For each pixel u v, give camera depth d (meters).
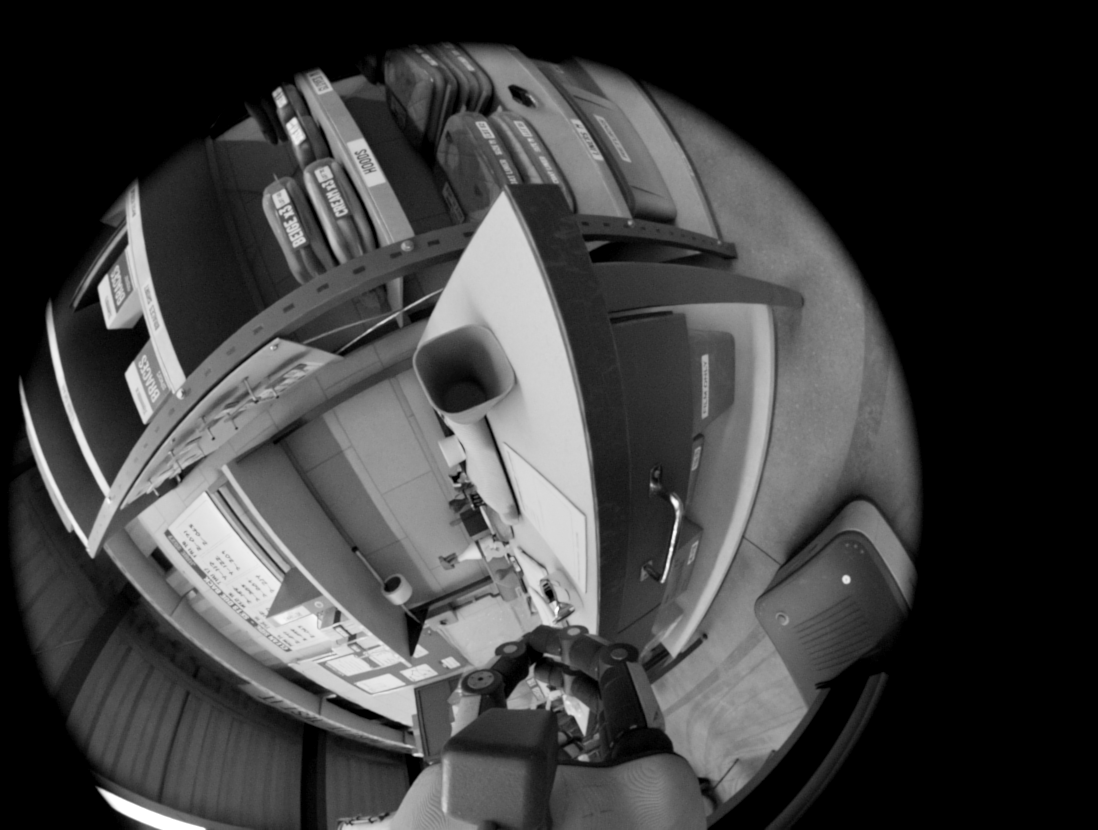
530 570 0.439
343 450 0.791
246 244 0.372
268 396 0.495
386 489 0.889
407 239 0.214
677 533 0.194
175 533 0.711
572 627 0.158
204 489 0.696
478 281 0.136
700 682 1.042
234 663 0.975
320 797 1.241
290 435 0.720
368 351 0.669
